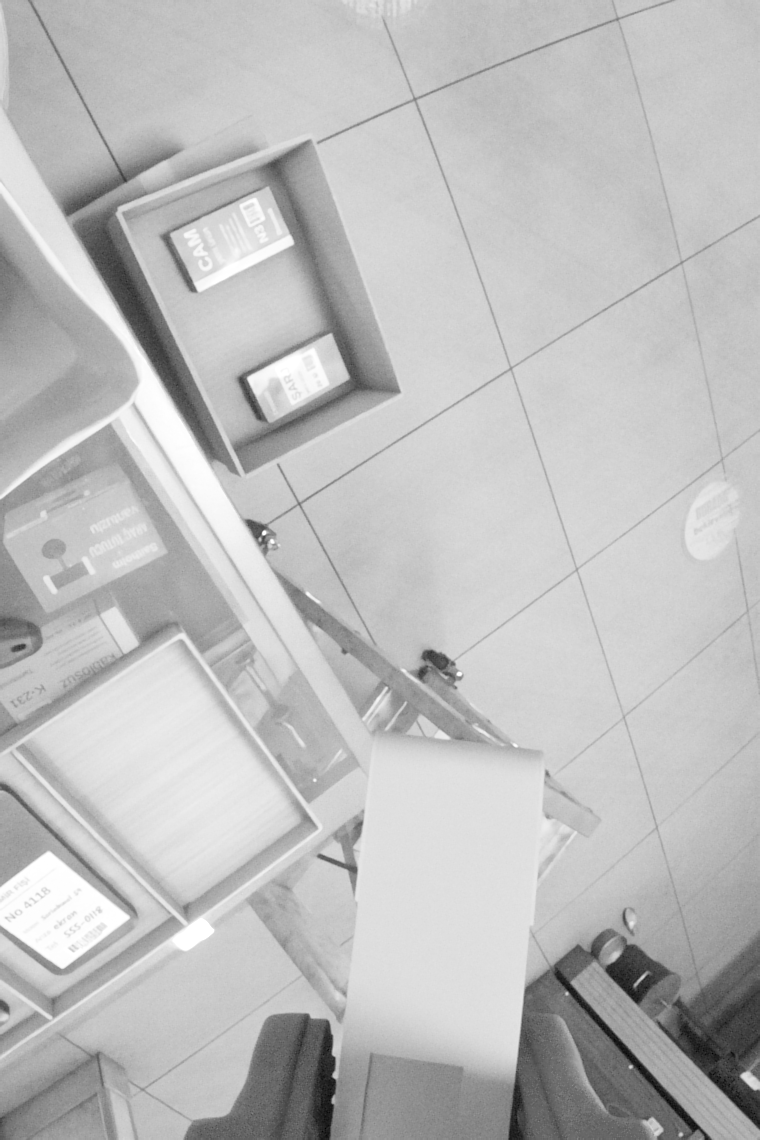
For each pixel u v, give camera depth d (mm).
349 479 1515
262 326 1038
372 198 1349
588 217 1575
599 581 1950
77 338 316
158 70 1116
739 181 1743
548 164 1489
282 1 1160
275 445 1016
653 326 1758
